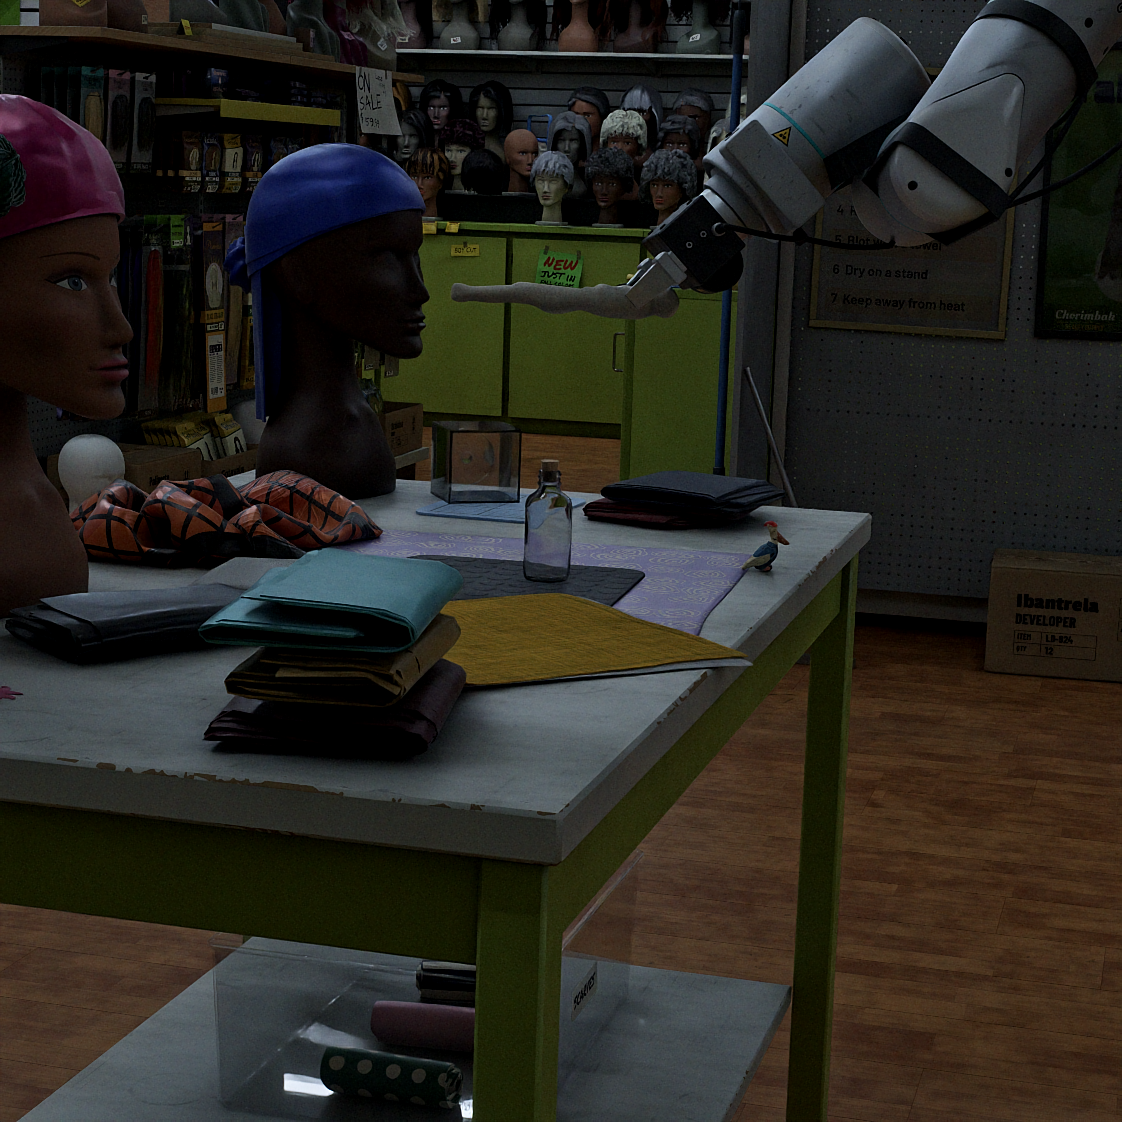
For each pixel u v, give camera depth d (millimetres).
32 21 6066
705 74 10327
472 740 1354
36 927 3346
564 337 9744
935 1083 2877
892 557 5671
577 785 1262
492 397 9876
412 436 7911
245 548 1913
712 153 1925
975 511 5596
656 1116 2050
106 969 3183
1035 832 4014
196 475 6204
